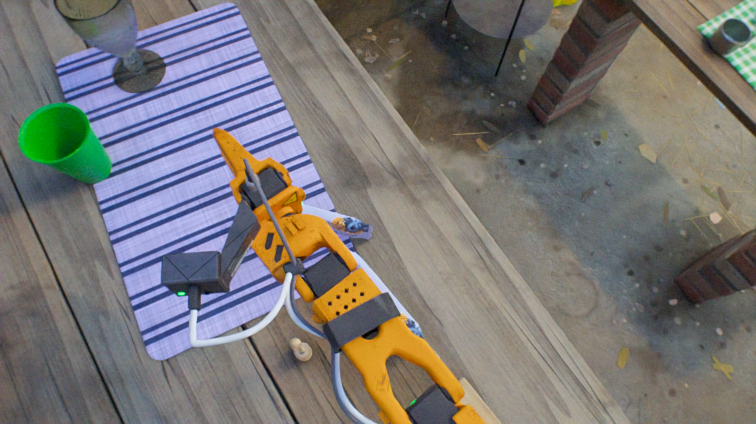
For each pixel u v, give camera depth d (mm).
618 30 1507
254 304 671
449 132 1917
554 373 659
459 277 697
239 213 407
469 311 682
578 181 1870
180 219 707
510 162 1885
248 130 759
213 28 820
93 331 652
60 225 699
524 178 1865
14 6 822
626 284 1742
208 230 703
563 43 1607
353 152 756
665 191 1871
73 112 651
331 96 788
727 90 1152
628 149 1925
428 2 2126
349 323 401
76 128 682
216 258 382
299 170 740
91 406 622
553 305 1706
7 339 644
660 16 1219
